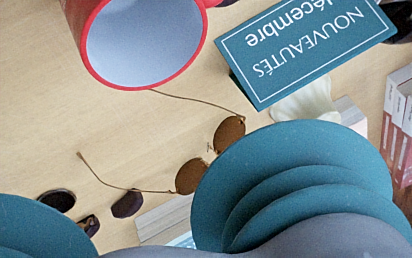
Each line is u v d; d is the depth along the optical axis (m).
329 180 0.062
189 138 0.518
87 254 0.072
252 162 0.066
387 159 0.722
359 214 0.055
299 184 0.062
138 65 0.317
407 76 0.581
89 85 0.407
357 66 0.550
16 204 0.067
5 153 0.424
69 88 0.400
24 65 0.366
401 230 0.060
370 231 0.052
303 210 0.056
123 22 0.349
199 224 0.071
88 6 0.253
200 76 0.455
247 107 0.521
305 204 0.056
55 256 0.069
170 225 0.572
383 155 0.733
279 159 0.066
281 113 0.531
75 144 0.452
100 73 0.286
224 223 0.069
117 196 0.542
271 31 0.419
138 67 0.315
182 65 0.305
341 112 0.571
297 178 0.062
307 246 0.051
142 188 0.551
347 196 0.057
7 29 0.339
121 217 0.540
